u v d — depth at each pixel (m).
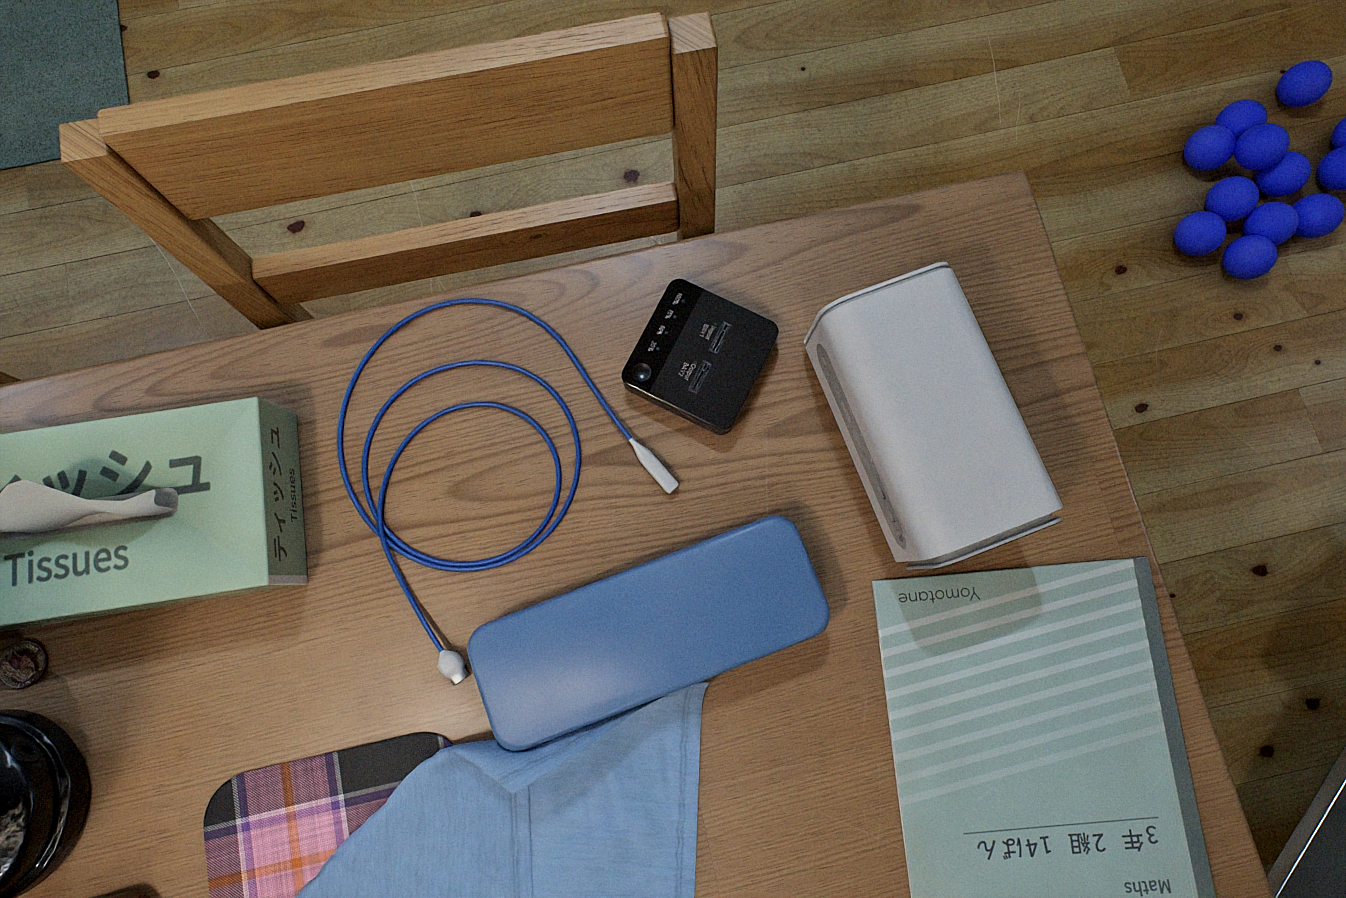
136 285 1.279
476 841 0.465
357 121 0.495
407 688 0.486
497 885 0.462
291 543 0.484
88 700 0.486
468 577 0.499
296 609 0.496
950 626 0.487
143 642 0.492
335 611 0.495
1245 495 1.204
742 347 0.505
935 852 0.463
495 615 0.494
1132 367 1.242
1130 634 0.486
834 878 0.465
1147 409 1.230
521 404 0.519
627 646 0.458
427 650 0.490
